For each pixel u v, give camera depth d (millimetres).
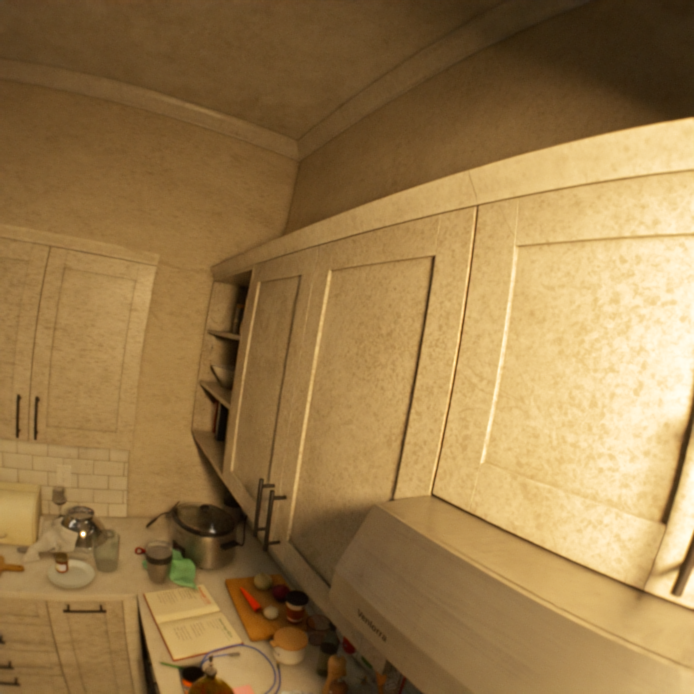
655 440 303
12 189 1238
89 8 865
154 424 1735
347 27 1043
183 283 1755
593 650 212
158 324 1708
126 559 1330
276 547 902
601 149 349
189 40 1128
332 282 852
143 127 1533
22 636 897
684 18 451
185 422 1823
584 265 389
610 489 332
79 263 1220
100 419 1322
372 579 396
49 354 1188
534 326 437
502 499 429
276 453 959
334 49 1167
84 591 1047
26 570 1012
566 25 711
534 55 801
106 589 1105
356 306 760
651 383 315
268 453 1020
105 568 1223
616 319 353
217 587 1325
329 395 799
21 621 898
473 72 988
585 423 368
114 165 1491
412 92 1235
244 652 1003
